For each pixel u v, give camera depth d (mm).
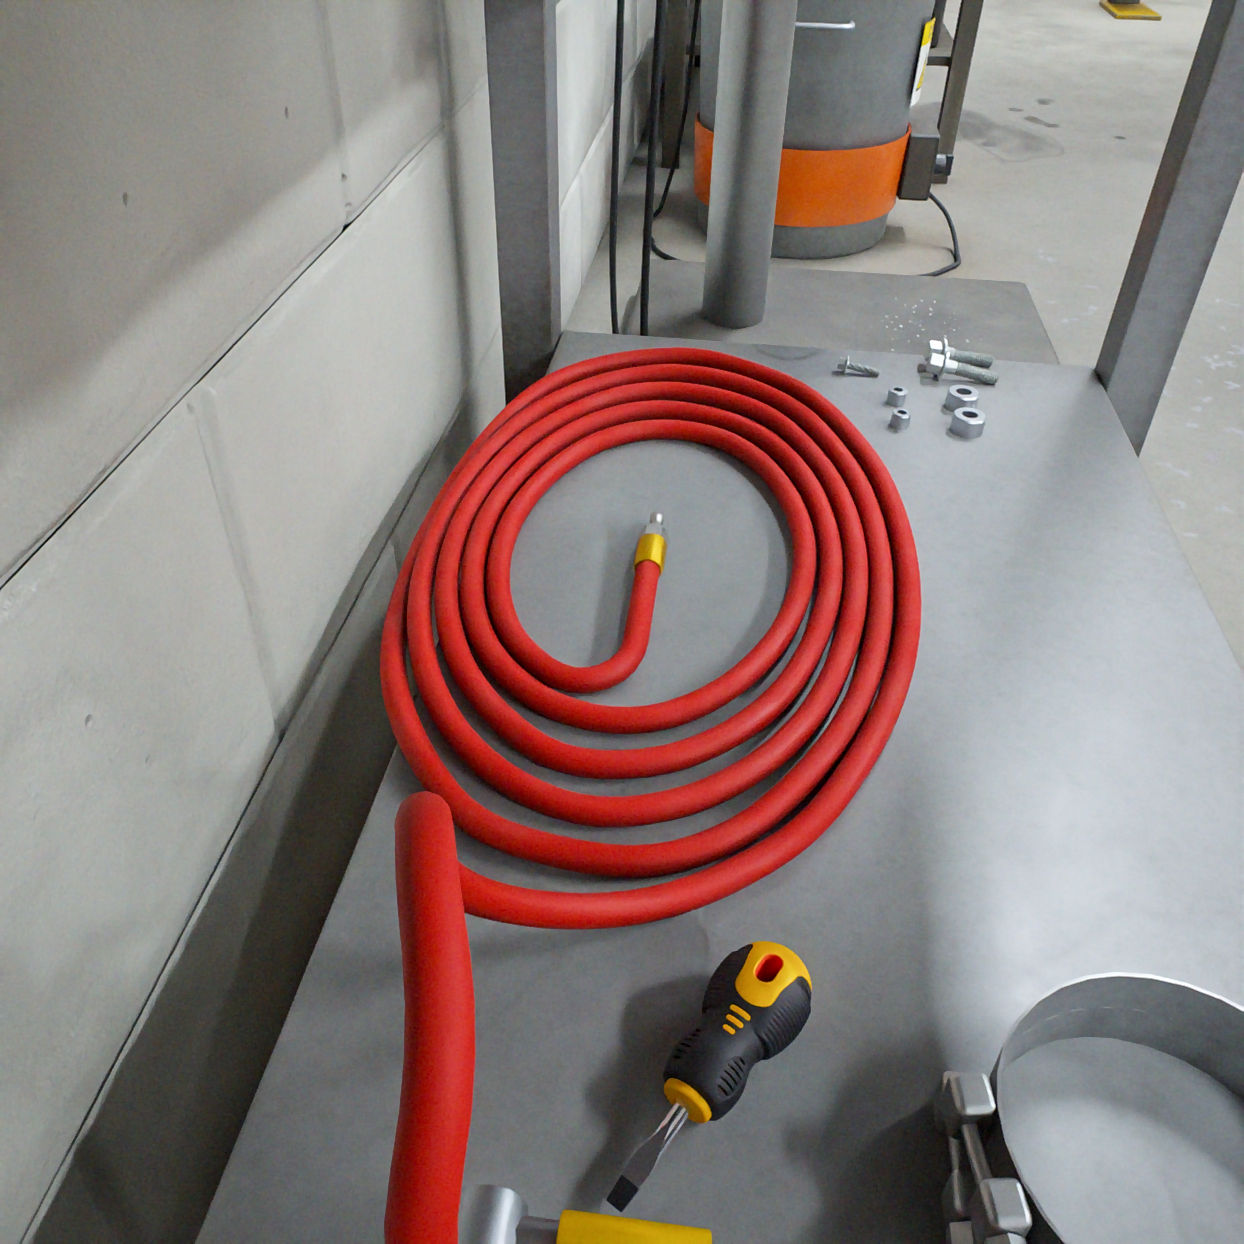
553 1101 369
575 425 713
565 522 646
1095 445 731
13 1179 367
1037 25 2906
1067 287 1477
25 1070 368
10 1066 360
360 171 600
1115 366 786
